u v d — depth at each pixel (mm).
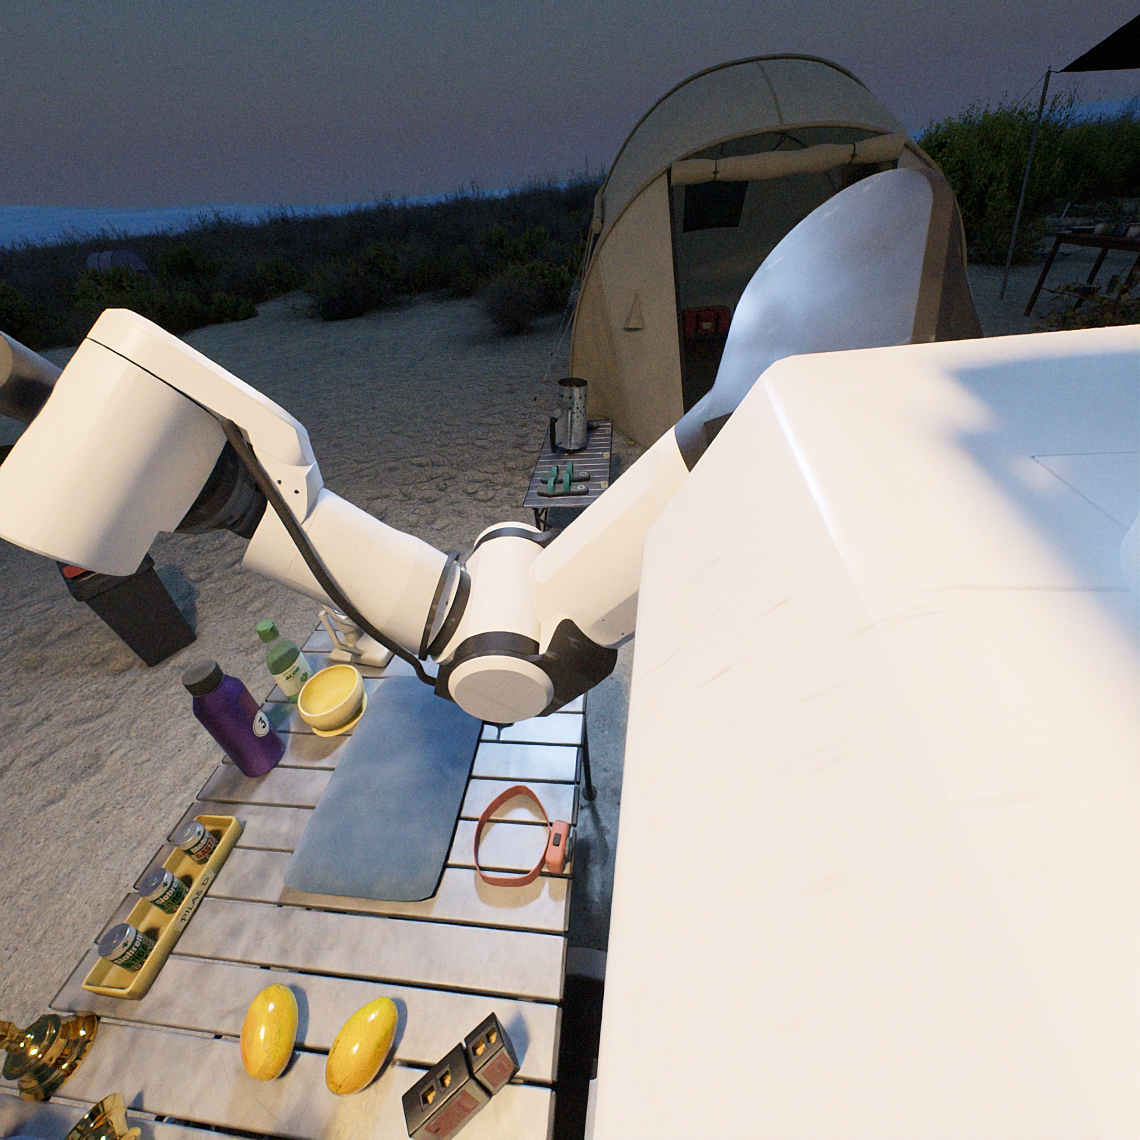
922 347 122
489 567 345
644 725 89
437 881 647
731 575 91
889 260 169
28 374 223
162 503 257
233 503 338
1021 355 109
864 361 120
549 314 7688
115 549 241
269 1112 492
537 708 327
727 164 2817
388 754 774
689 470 244
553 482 2001
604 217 3495
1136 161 13321
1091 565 56
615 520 276
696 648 88
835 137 4122
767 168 2797
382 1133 474
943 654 50
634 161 3319
